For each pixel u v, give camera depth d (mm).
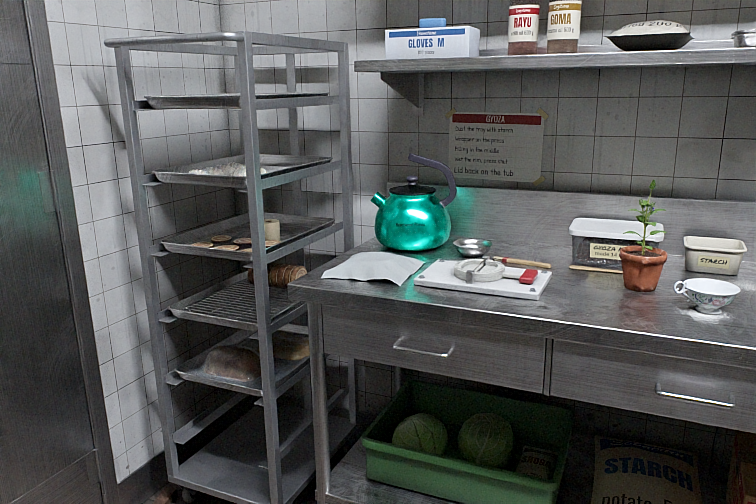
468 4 1667
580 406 1820
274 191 2085
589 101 1601
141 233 1614
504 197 1728
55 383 1567
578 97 1609
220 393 2194
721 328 1116
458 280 1360
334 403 1962
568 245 1687
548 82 1631
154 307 1671
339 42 1719
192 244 1698
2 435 1448
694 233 1547
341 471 1650
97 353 1671
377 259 1463
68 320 1585
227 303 1804
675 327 1124
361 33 1815
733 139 1487
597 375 1170
